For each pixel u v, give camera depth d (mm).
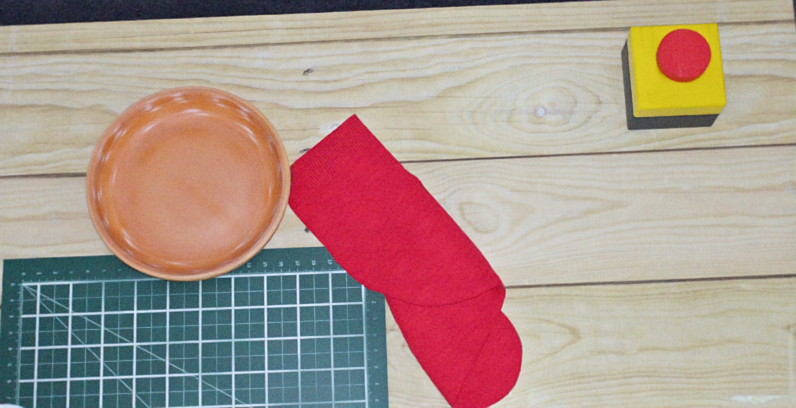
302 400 1007
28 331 1026
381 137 1063
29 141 1070
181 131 1060
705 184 1046
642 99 1009
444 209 1039
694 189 1045
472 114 1067
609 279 1028
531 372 1011
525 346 1016
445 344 1011
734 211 1040
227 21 1093
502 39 1083
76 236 1048
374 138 1061
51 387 1014
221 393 1010
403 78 1076
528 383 1009
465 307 1021
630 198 1045
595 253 1034
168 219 1038
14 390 1015
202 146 1055
